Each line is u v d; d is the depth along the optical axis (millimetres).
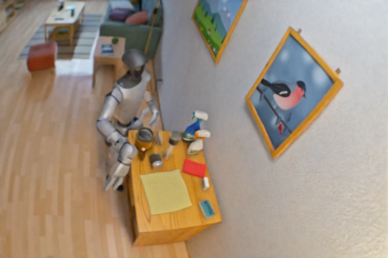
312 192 627
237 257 997
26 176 1528
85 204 1633
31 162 1635
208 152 1389
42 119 1970
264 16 867
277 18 788
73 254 1302
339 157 538
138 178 1151
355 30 451
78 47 2935
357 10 424
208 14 1390
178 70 2014
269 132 844
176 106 2030
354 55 473
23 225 1240
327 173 577
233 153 1118
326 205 561
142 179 1150
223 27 1198
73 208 1563
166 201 1114
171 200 1127
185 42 1860
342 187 513
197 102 1576
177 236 1370
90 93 2444
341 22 496
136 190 1101
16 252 1046
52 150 1813
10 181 1411
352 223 449
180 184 1208
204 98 1467
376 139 413
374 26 379
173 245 1670
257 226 885
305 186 661
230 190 1125
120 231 1599
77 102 2291
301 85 681
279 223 758
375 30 380
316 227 582
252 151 969
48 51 2185
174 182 1205
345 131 522
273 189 818
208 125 1401
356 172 471
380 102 400
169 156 1303
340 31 508
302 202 664
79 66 2679
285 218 731
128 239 1577
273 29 820
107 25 2455
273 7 802
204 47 1482
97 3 4248
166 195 1137
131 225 1592
